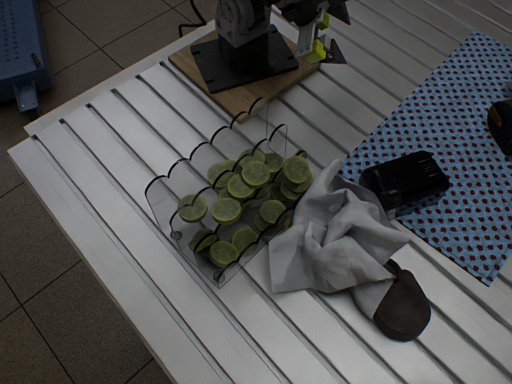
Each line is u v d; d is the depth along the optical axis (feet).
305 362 1.876
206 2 7.522
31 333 4.624
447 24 3.030
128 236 2.185
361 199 2.191
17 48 6.083
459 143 2.471
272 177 2.279
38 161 2.423
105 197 2.303
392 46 2.909
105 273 2.084
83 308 4.767
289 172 2.040
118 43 6.981
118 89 2.706
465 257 2.112
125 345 4.566
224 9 2.356
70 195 2.309
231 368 1.864
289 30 2.994
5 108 6.273
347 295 2.028
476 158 2.417
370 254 1.933
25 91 5.912
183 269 2.094
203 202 1.936
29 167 2.403
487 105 2.621
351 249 1.843
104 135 2.518
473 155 2.428
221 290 2.040
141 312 1.988
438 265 2.119
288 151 2.460
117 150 2.462
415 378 1.842
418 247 2.160
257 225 2.131
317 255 1.853
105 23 7.238
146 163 2.418
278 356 1.889
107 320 4.700
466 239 2.162
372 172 2.109
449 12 3.099
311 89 2.708
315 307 1.999
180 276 2.076
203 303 2.008
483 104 2.625
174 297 2.023
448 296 2.026
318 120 2.578
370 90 2.702
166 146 2.526
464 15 3.083
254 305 2.003
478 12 3.103
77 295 4.842
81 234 2.191
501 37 2.964
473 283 2.058
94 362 4.477
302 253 2.039
